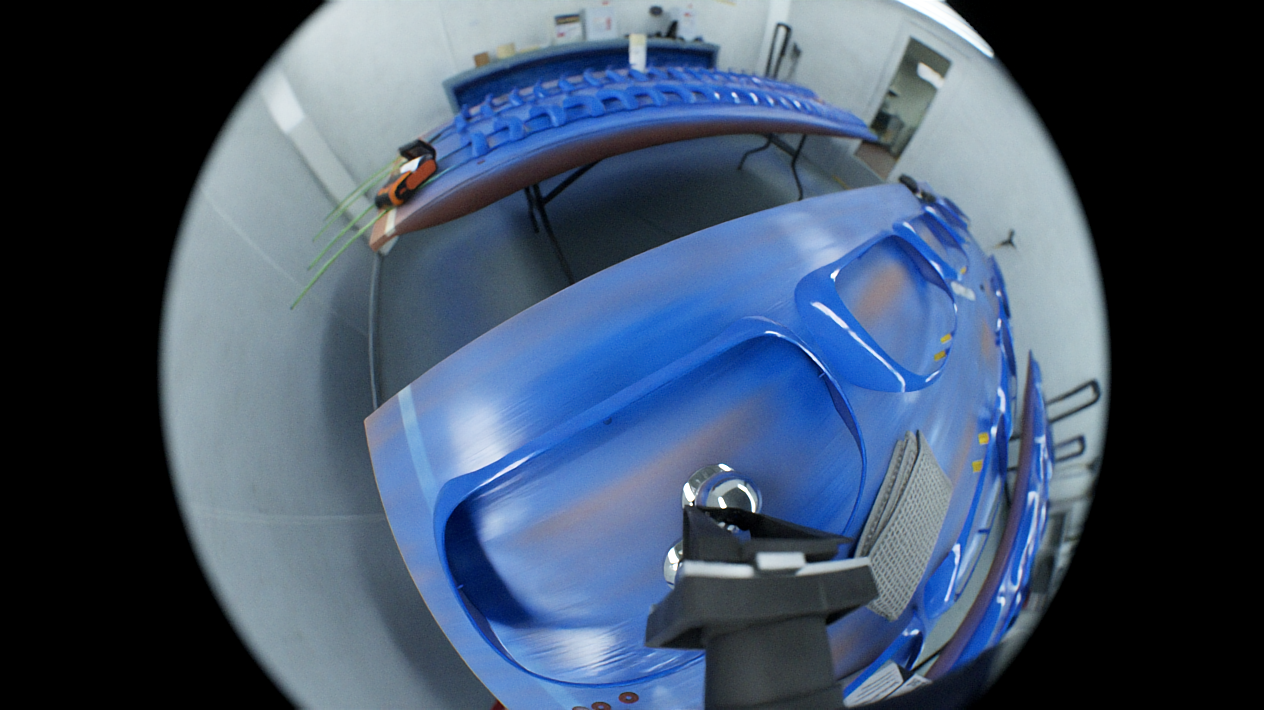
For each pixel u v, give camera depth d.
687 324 0.273
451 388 0.248
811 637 0.052
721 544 0.092
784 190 1.552
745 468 0.225
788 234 0.330
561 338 0.267
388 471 0.212
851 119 0.760
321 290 0.689
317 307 0.651
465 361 0.258
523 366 0.257
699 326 0.273
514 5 0.459
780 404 0.245
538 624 0.170
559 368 0.256
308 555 0.242
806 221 0.346
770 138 1.116
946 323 0.296
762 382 0.253
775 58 1.227
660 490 0.219
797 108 0.628
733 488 0.161
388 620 0.368
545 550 0.199
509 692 0.129
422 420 0.235
